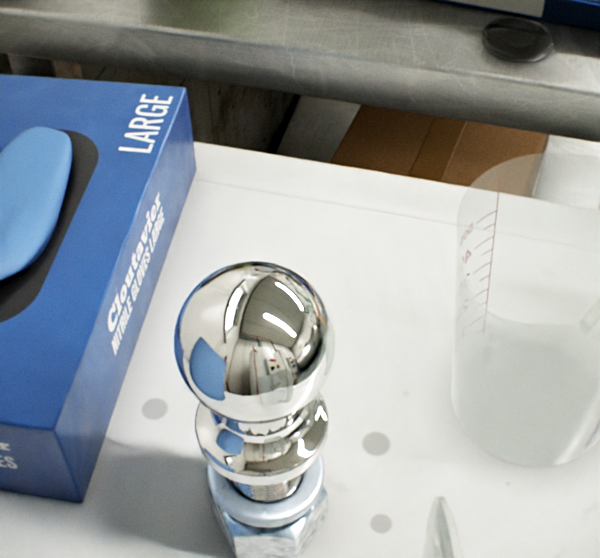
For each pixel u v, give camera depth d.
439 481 0.454
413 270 0.545
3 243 0.457
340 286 0.538
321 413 0.381
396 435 0.472
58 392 0.414
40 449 0.416
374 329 0.517
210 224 0.574
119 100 0.551
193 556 0.431
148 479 0.458
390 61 0.598
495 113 0.603
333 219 0.574
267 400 0.324
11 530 0.441
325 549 0.432
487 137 1.315
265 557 0.424
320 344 0.328
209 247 0.561
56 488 0.441
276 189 0.593
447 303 0.528
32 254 0.462
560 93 0.579
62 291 0.453
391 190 0.590
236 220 0.575
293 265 0.550
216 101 1.380
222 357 0.319
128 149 0.522
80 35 0.649
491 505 0.444
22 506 0.449
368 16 0.630
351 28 0.621
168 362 0.505
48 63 0.709
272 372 0.319
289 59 0.617
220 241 0.564
